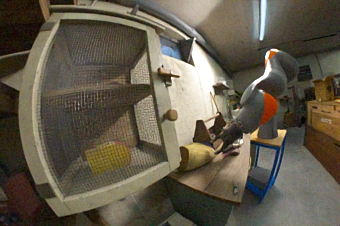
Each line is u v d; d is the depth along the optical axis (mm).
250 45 1150
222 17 658
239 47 1318
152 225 300
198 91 879
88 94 141
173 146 207
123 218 239
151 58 193
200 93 903
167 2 492
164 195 459
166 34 776
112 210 226
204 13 645
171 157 199
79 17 58
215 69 1538
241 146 450
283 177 358
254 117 242
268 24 435
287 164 450
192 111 762
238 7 414
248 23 612
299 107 789
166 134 198
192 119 749
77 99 138
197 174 347
